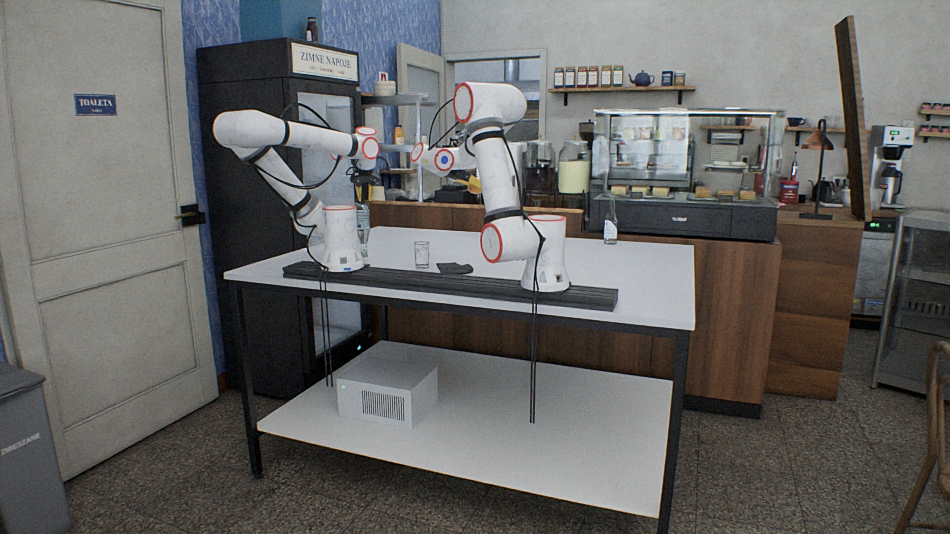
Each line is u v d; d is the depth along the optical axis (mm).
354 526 2042
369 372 2414
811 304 2893
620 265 2208
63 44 2079
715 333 2769
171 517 2051
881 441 2521
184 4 2653
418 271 1952
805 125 4385
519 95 1694
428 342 3396
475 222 3114
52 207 2117
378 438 2219
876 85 4126
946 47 3873
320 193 3293
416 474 2370
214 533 1977
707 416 2836
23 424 1755
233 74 2662
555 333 3082
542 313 1694
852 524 1967
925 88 3995
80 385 2283
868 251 3904
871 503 2077
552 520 2076
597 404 2493
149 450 2507
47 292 2111
